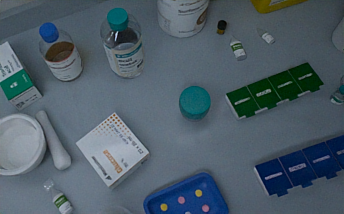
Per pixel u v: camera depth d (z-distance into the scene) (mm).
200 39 776
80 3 829
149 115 708
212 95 712
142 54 699
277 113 679
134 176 657
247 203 612
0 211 657
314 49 732
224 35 773
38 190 666
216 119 688
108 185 620
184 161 658
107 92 743
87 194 652
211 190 621
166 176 650
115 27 612
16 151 693
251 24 778
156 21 812
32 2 793
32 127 687
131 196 641
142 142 685
